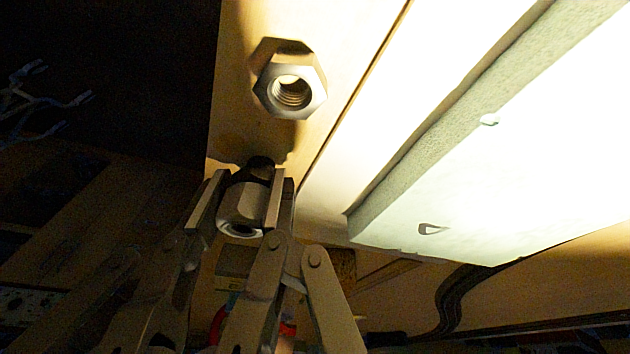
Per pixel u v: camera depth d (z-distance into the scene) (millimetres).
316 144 130
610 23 59
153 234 1461
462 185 110
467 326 515
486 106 85
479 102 88
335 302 69
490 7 75
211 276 322
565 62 67
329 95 107
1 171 1422
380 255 242
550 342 1227
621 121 81
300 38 89
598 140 87
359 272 283
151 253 87
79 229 1346
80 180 1919
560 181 105
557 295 317
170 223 1545
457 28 80
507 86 79
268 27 87
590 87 72
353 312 458
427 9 76
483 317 440
